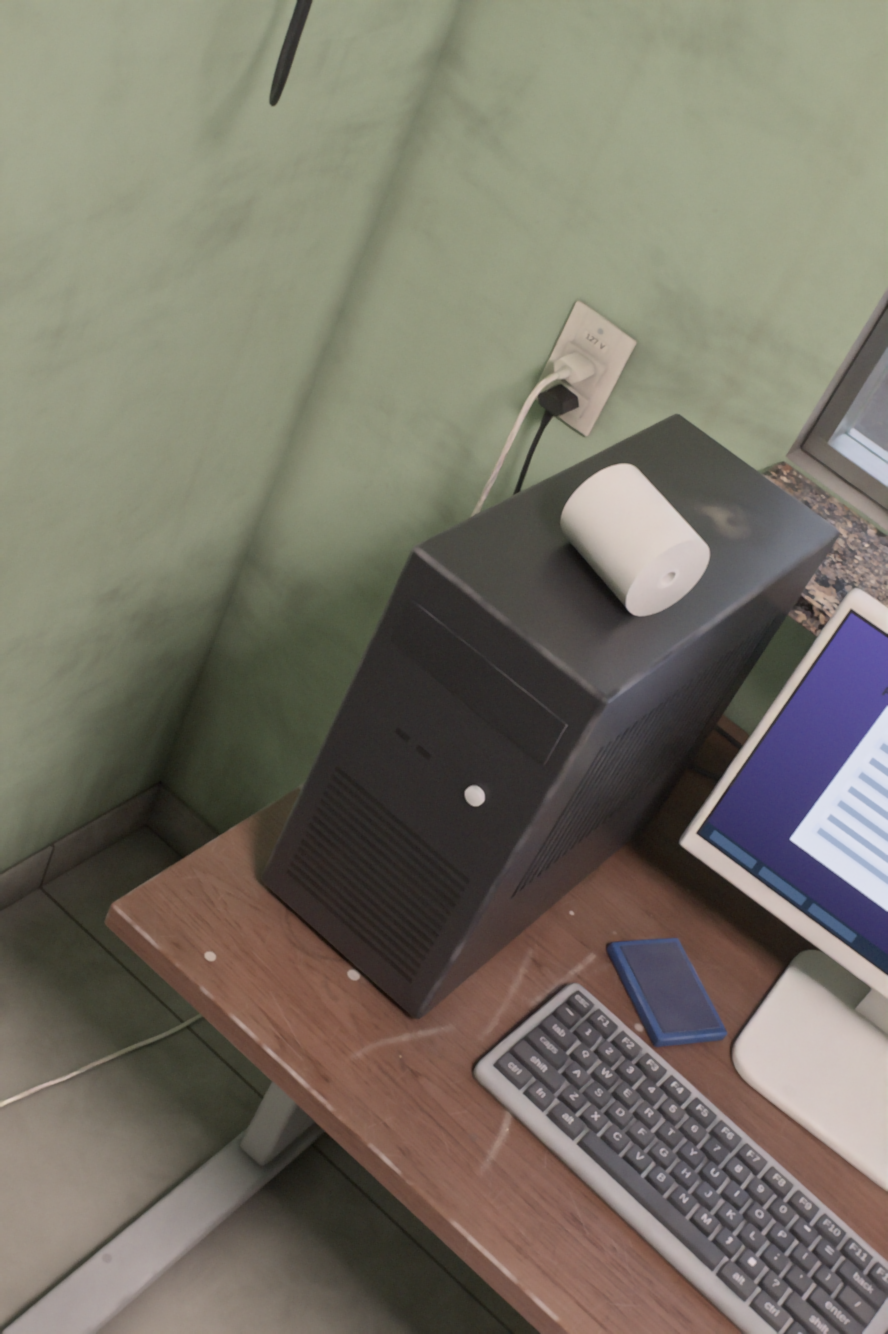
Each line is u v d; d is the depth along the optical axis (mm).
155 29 1356
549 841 1272
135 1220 1958
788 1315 1248
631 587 1166
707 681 1352
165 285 1595
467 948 1292
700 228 1618
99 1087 2066
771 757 1371
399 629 1196
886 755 1322
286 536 2057
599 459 1337
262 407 1892
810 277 1574
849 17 1472
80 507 1730
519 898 1327
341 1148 2128
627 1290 1239
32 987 2133
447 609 1166
